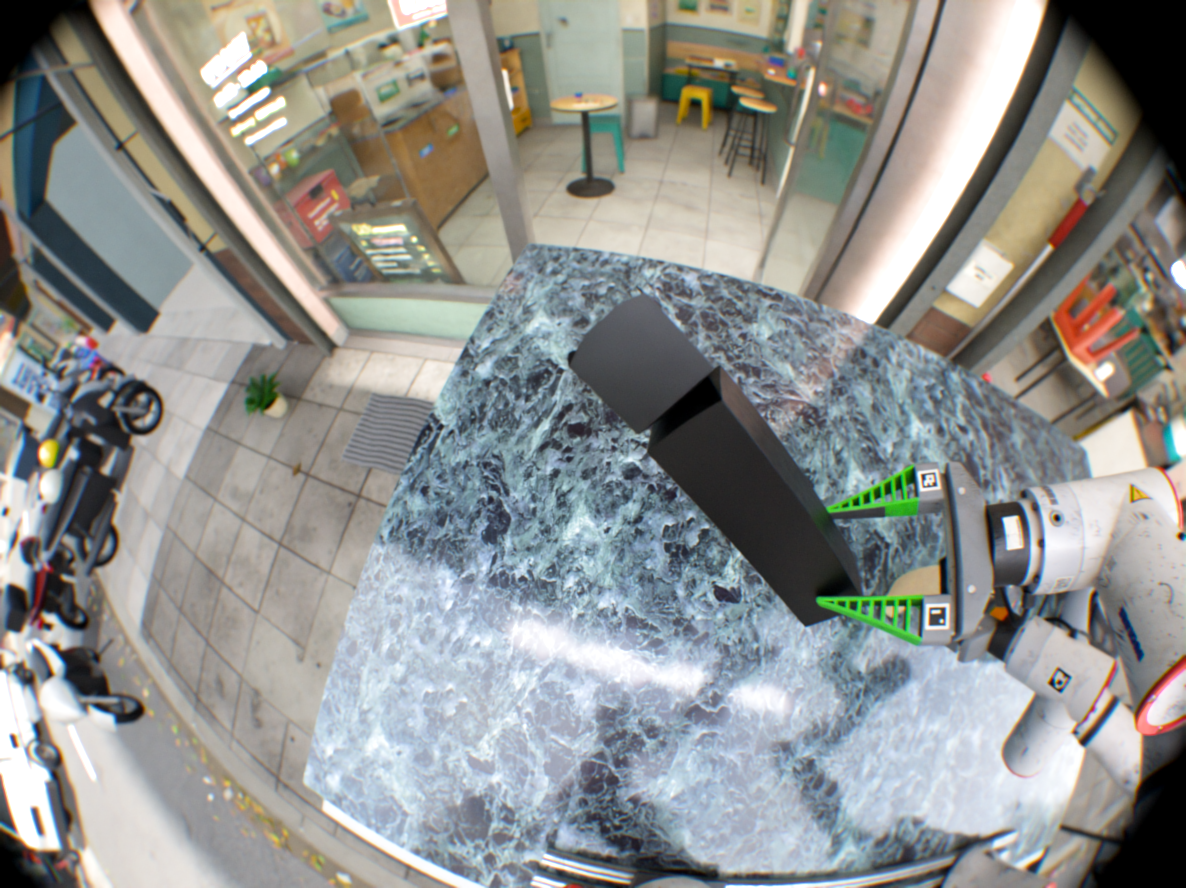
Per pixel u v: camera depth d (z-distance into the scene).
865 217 0.600
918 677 0.364
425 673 0.463
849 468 0.508
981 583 0.137
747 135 2.781
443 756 0.413
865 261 0.707
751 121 3.002
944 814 0.237
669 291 0.676
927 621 0.161
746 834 0.323
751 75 2.715
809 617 0.261
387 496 1.564
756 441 0.198
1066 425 1.218
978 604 0.133
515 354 0.649
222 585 1.471
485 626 0.483
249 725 1.174
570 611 0.481
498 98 0.624
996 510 0.144
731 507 0.229
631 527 0.516
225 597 1.443
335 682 0.462
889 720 0.349
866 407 0.544
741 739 0.386
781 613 0.445
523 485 0.555
